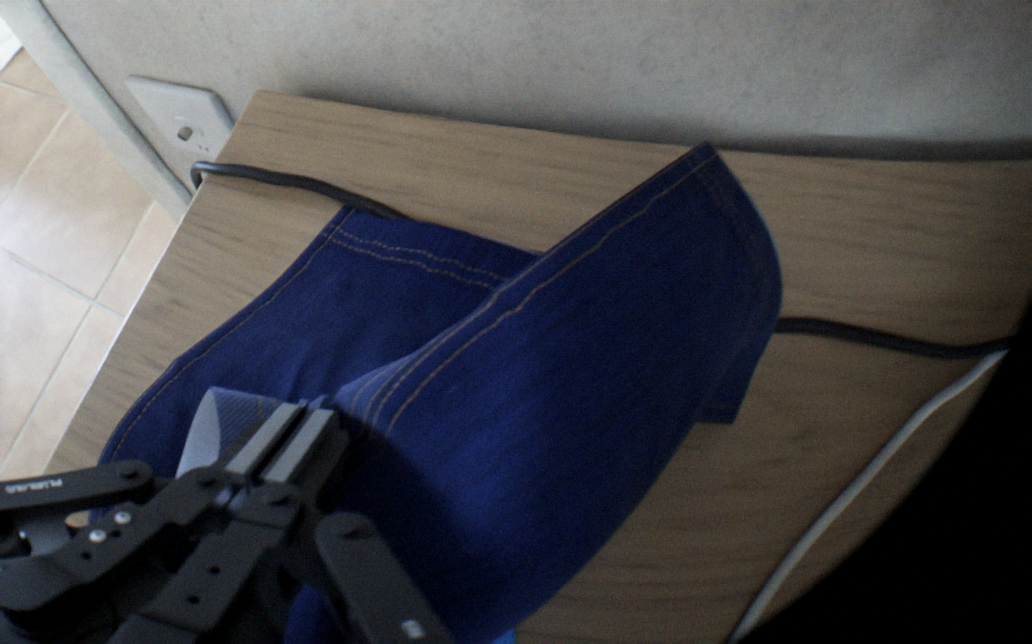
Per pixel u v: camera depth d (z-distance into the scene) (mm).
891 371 119
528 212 224
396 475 125
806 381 135
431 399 126
